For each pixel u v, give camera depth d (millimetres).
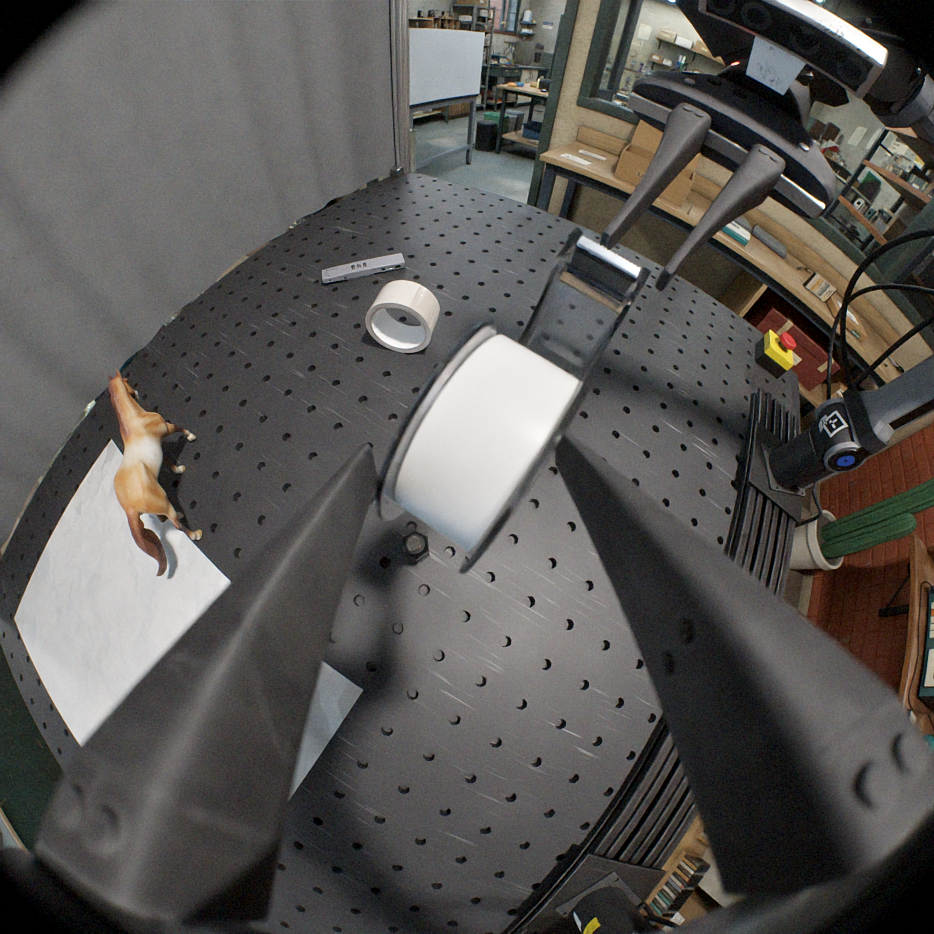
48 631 262
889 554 825
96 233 271
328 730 290
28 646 240
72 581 301
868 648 737
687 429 466
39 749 500
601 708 317
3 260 149
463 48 1422
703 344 549
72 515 337
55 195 170
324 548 62
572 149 888
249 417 423
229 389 439
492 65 3143
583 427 450
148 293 427
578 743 301
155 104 206
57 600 284
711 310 601
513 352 93
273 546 53
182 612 317
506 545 383
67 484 354
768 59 51
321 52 337
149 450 281
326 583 61
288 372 455
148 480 267
